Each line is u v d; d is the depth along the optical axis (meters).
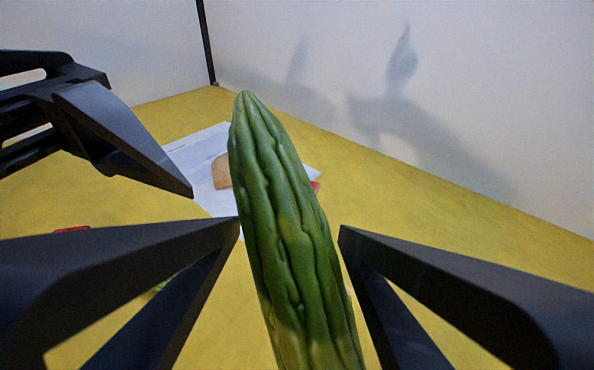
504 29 0.437
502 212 0.579
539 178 0.532
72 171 0.532
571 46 0.403
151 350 0.052
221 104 0.874
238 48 0.831
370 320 0.070
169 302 0.062
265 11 0.694
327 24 0.613
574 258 0.492
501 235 0.520
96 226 0.432
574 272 0.465
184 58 0.861
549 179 0.522
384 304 0.069
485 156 0.570
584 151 0.465
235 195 0.091
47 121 0.136
